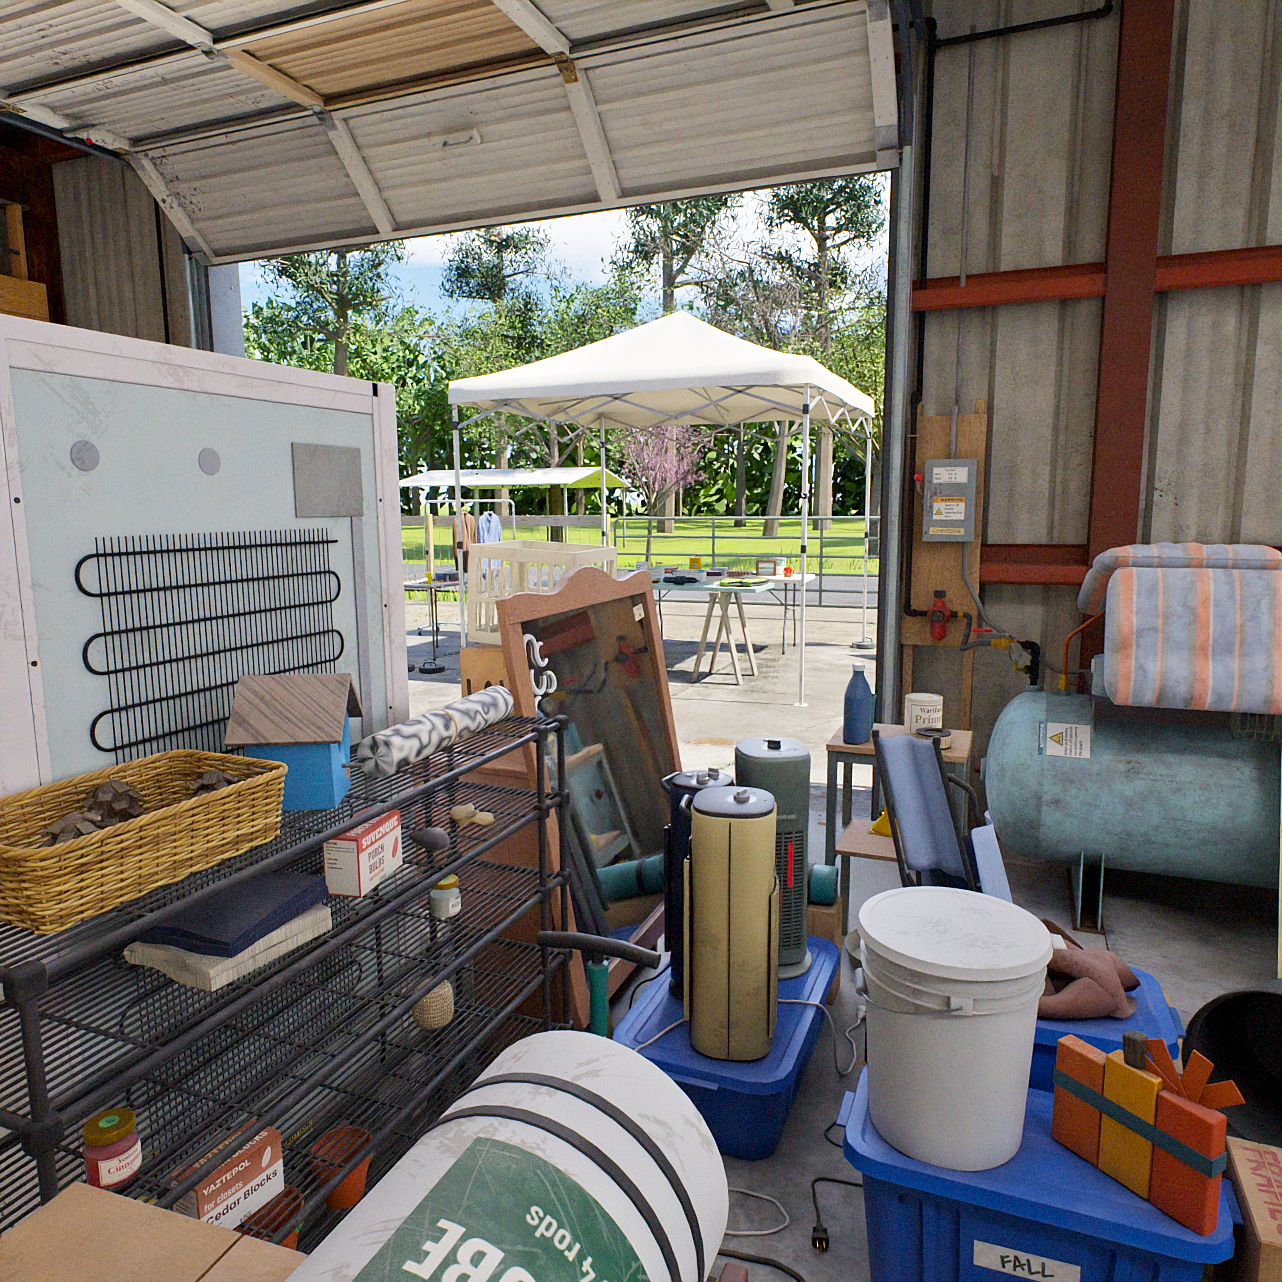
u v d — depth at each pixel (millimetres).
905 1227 1596
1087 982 1758
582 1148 452
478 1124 465
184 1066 1297
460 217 4458
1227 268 3320
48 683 1225
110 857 1005
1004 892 2427
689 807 2243
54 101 4120
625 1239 426
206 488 1446
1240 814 2905
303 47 3644
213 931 1202
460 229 4462
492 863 2019
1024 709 3267
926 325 3903
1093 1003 1741
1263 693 2644
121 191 5527
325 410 1682
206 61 3763
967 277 3808
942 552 3804
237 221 4823
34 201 5685
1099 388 3679
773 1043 2138
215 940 1185
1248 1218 1433
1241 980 2828
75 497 1247
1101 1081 1515
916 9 3363
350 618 1773
